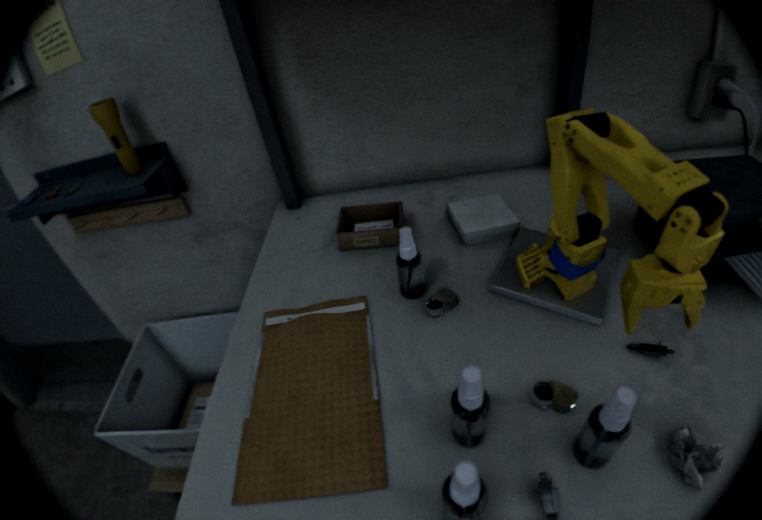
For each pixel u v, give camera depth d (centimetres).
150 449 80.0
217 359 107.5
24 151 72.5
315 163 78.8
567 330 46.5
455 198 74.4
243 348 51.5
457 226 63.6
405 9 61.2
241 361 49.7
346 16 61.6
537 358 44.0
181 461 86.6
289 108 71.3
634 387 39.0
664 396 37.4
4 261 111.3
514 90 70.5
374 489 35.1
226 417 43.3
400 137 75.9
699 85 67.5
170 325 99.2
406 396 42.7
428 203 74.3
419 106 72.0
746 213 40.5
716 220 27.9
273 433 40.5
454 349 46.8
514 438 37.1
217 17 60.3
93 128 71.0
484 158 79.5
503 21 62.6
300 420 41.4
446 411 40.6
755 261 42.9
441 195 76.0
